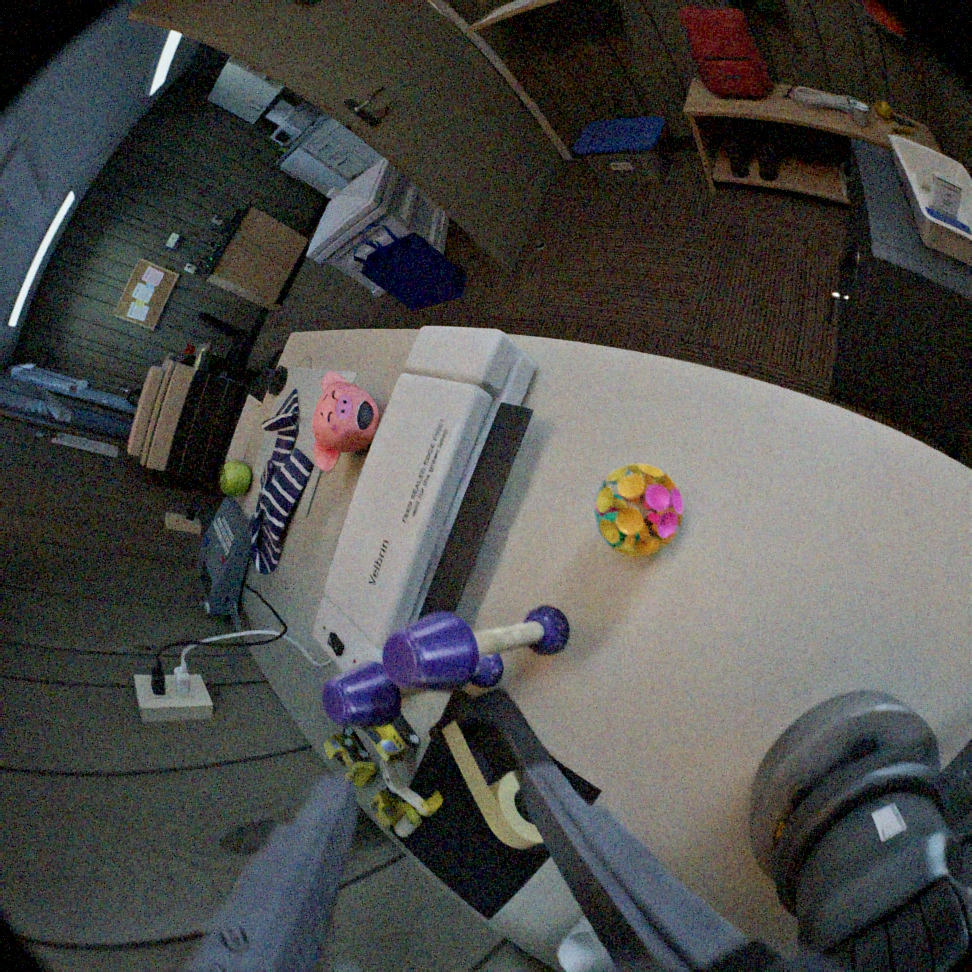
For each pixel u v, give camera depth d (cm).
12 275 78.6
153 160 165.9
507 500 36.7
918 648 15.6
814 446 22.6
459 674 19.9
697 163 114.8
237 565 64.9
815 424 22.6
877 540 19.0
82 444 104.7
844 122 41.8
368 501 36.3
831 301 69.2
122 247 194.9
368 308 225.5
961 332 30.8
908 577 17.1
